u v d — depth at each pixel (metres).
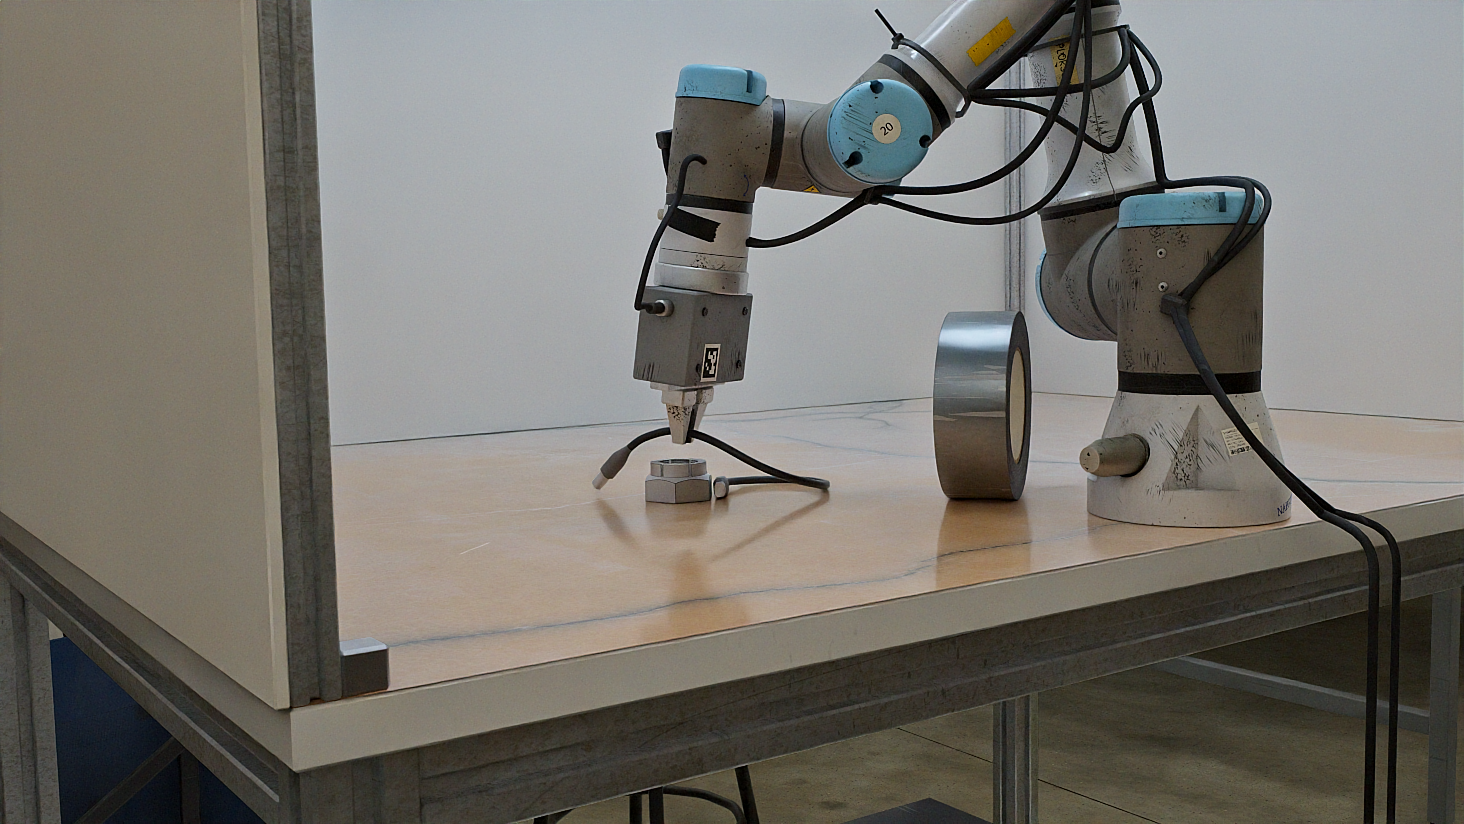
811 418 1.652
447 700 0.582
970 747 3.222
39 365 0.887
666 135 1.036
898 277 1.865
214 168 0.559
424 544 0.889
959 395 0.969
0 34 0.920
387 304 1.477
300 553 0.544
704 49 1.674
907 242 1.870
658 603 0.714
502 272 1.547
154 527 0.677
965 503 1.011
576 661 0.615
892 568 0.789
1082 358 1.895
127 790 1.685
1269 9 1.637
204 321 0.585
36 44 0.827
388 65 1.461
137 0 0.637
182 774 1.738
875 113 0.889
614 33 1.606
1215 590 0.877
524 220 1.558
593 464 1.268
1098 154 1.022
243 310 0.541
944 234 1.905
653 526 0.940
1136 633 0.853
